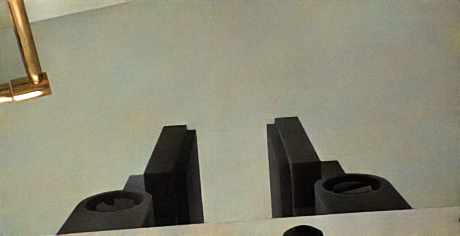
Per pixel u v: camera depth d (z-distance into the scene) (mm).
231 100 1350
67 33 1272
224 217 1331
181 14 1334
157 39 1318
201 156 1326
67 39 1271
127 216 97
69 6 1208
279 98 1378
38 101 1250
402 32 1464
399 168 1441
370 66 1438
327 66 1411
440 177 1467
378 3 1453
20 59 1246
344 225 68
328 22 1418
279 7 1391
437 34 1487
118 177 1280
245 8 1371
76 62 1273
